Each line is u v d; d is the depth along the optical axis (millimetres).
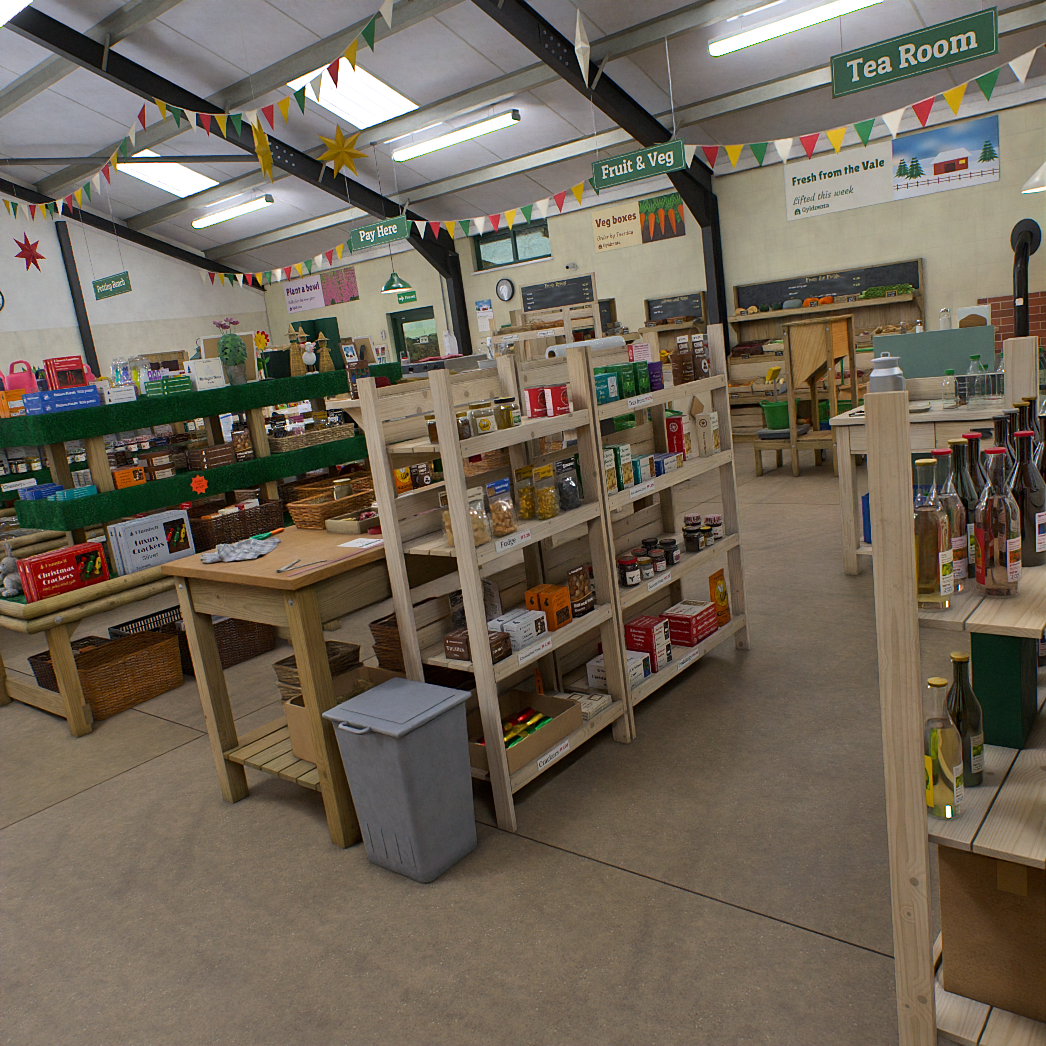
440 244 12682
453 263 12891
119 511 4407
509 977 2188
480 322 12933
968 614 1495
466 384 3124
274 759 3108
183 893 2734
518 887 2539
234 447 4932
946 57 5531
